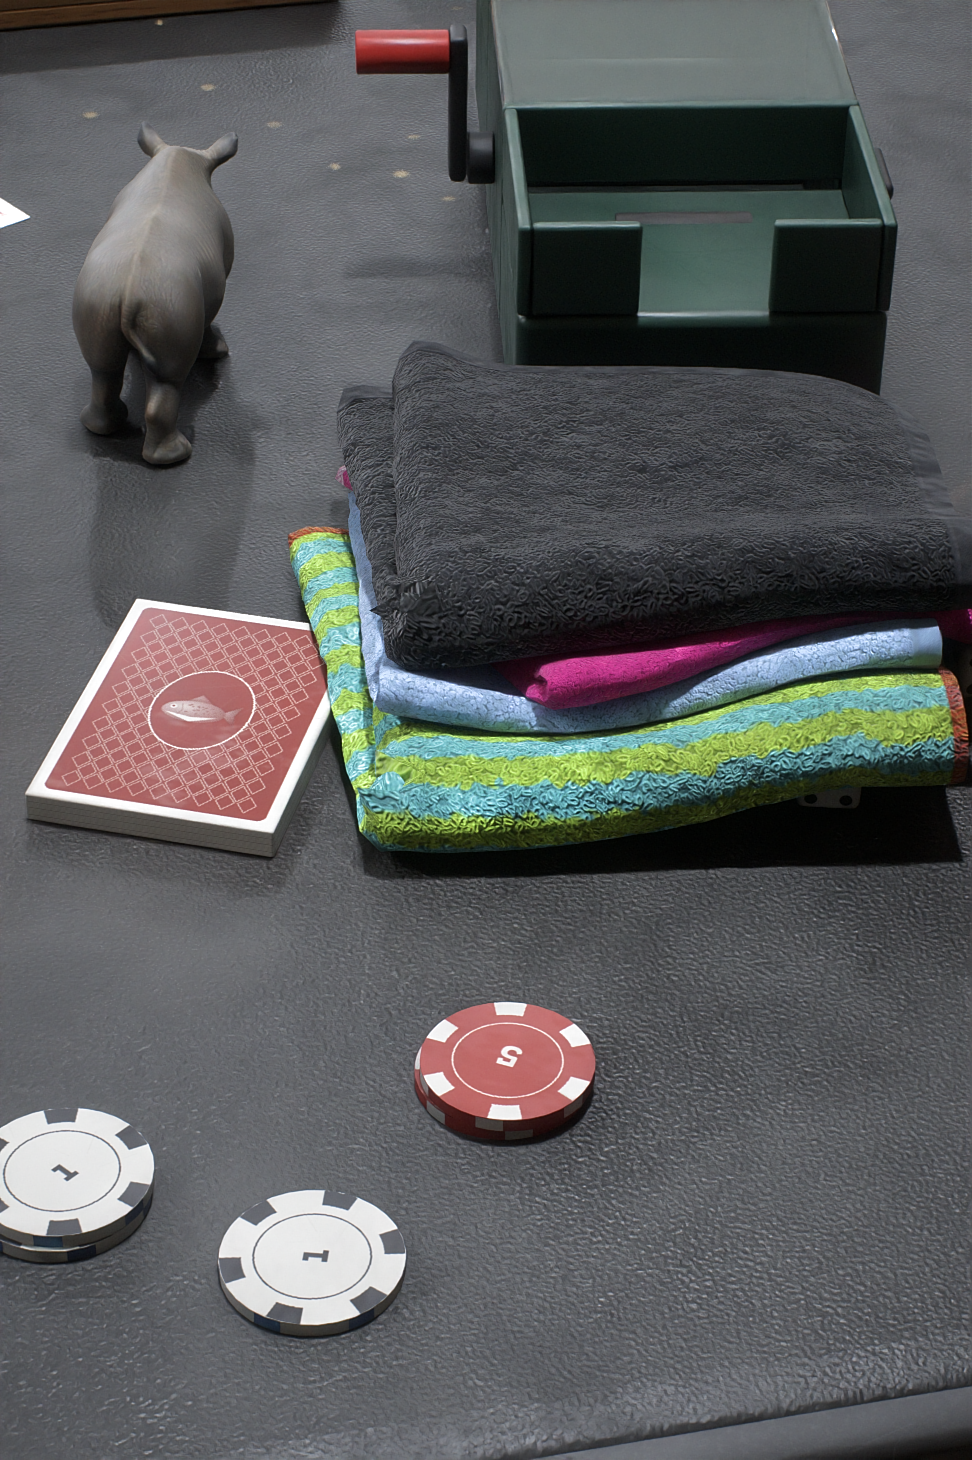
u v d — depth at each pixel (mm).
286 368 995
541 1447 659
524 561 809
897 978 772
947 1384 674
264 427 967
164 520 926
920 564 803
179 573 905
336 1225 700
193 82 1152
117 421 959
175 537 919
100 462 950
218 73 1158
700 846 811
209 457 953
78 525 924
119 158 1104
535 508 841
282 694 846
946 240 1065
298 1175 717
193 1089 739
